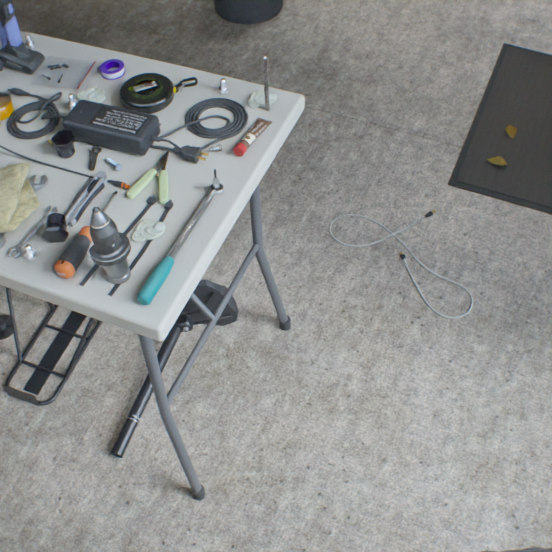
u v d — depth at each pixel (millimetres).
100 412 2071
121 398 2094
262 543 1853
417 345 2164
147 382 2059
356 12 3070
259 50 2941
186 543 1857
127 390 2108
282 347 2174
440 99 2753
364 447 1992
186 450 1813
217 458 1986
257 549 1845
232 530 1874
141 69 1739
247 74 2859
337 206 2469
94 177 1528
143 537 1868
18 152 1596
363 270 2320
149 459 1989
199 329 2216
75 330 2222
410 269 2317
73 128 1577
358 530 1865
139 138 1540
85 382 2125
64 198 1515
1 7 1636
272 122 1622
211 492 1933
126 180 1538
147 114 1579
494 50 2912
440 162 2570
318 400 2075
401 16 3048
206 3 3135
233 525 1881
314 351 2163
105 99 1683
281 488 1934
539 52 2896
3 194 1480
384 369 2123
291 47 2946
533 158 2557
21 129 1637
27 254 1417
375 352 2155
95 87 1699
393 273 2311
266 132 1605
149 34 3025
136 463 1983
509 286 2271
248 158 1562
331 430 2023
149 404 2081
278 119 1627
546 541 1827
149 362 1560
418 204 2465
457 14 3051
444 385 2089
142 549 1851
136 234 1450
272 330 2207
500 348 2150
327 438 2010
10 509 1914
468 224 2412
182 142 1595
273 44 2960
